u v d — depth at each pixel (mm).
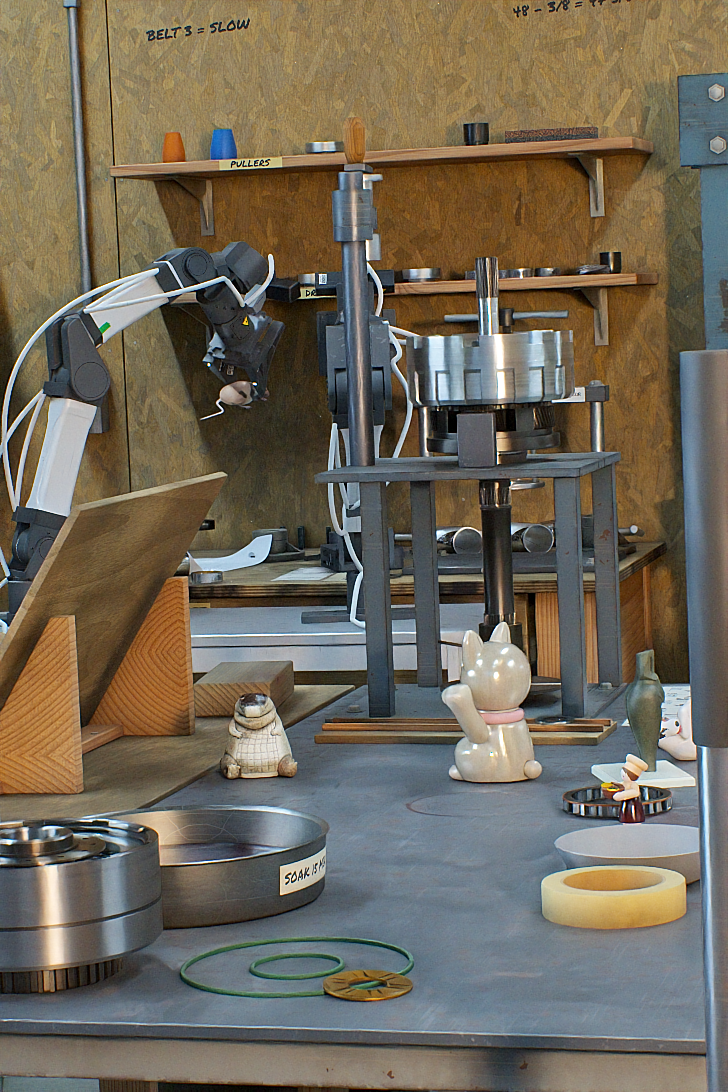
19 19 4952
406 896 2119
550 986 1828
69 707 2622
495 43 4736
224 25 4856
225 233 4892
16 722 2637
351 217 3044
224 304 4284
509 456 3018
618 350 4732
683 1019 1732
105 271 4956
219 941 1996
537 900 2086
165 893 2034
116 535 2709
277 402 4897
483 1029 1728
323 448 4883
